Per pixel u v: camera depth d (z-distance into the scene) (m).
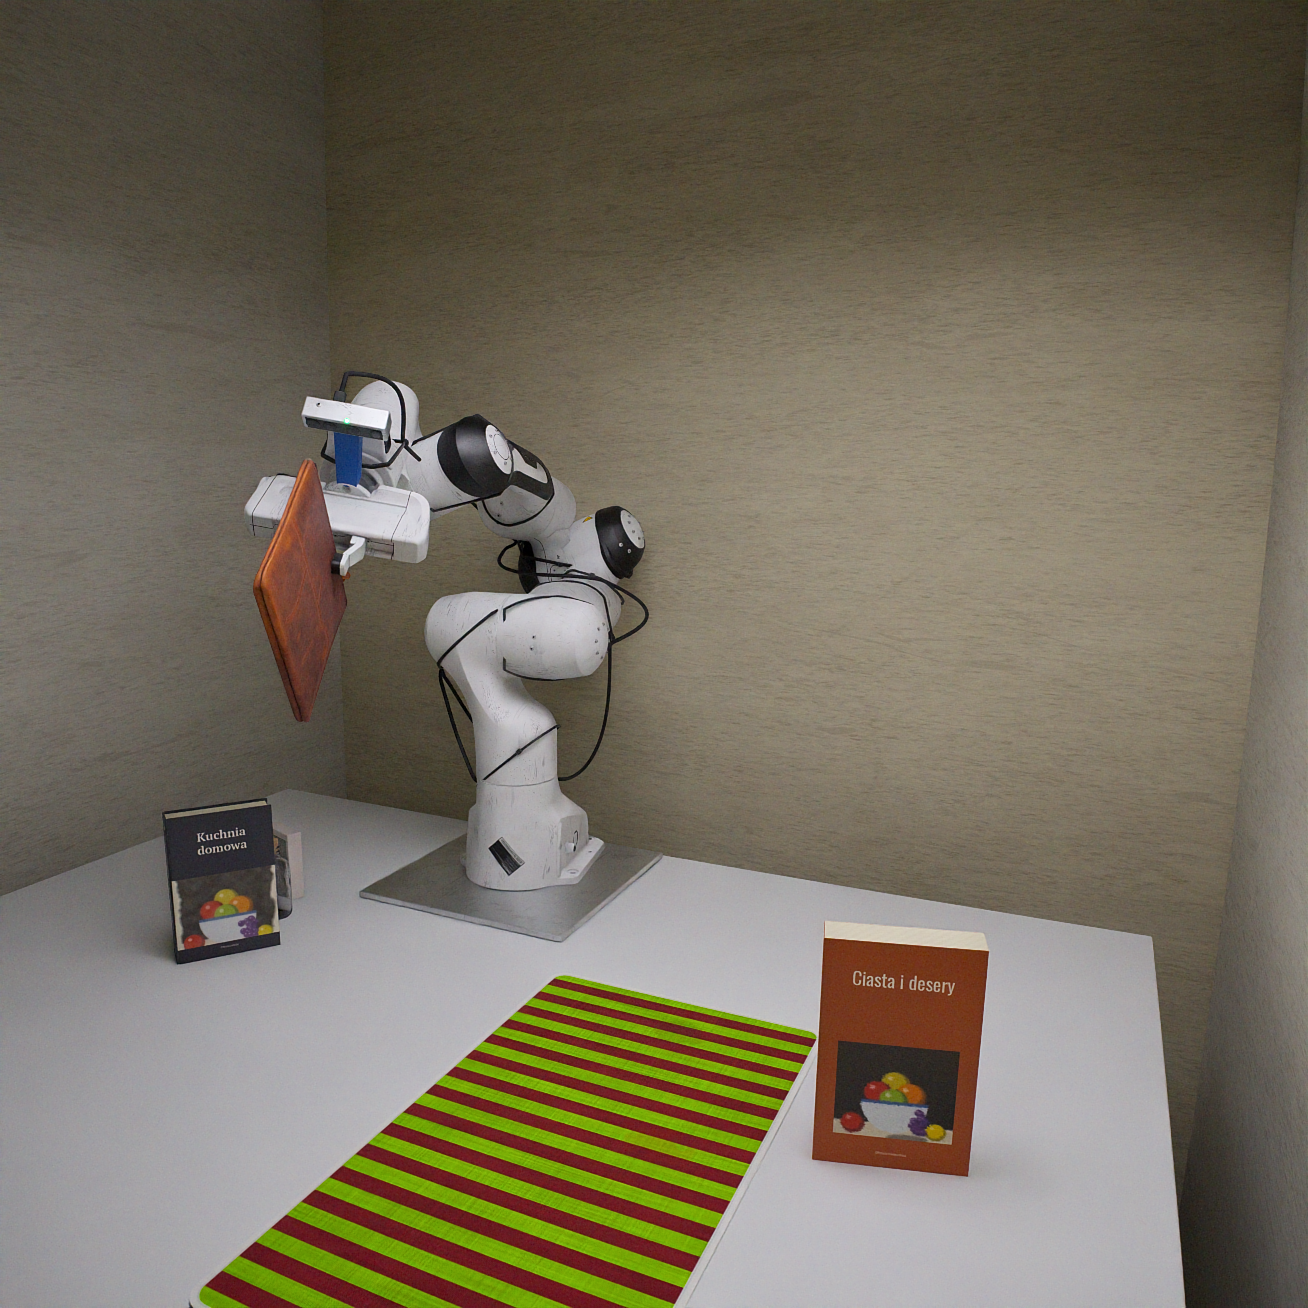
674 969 1.142
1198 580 1.404
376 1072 0.932
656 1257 0.706
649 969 1.142
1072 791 1.518
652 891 1.360
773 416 1.619
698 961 1.162
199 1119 0.853
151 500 1.612
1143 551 1.428
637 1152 0.821
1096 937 1.225
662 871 1.430
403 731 2.025
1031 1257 0.707
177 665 1.687
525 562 1.608
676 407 1.684
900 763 1.621
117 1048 0.957
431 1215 0.743
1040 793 1.538
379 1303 0.659
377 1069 0.937
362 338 1.923
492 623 1.296
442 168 1.796
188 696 1.714
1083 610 1.473
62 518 1.470
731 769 1.744
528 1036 0.994
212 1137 0.830
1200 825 1.450
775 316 1.593
